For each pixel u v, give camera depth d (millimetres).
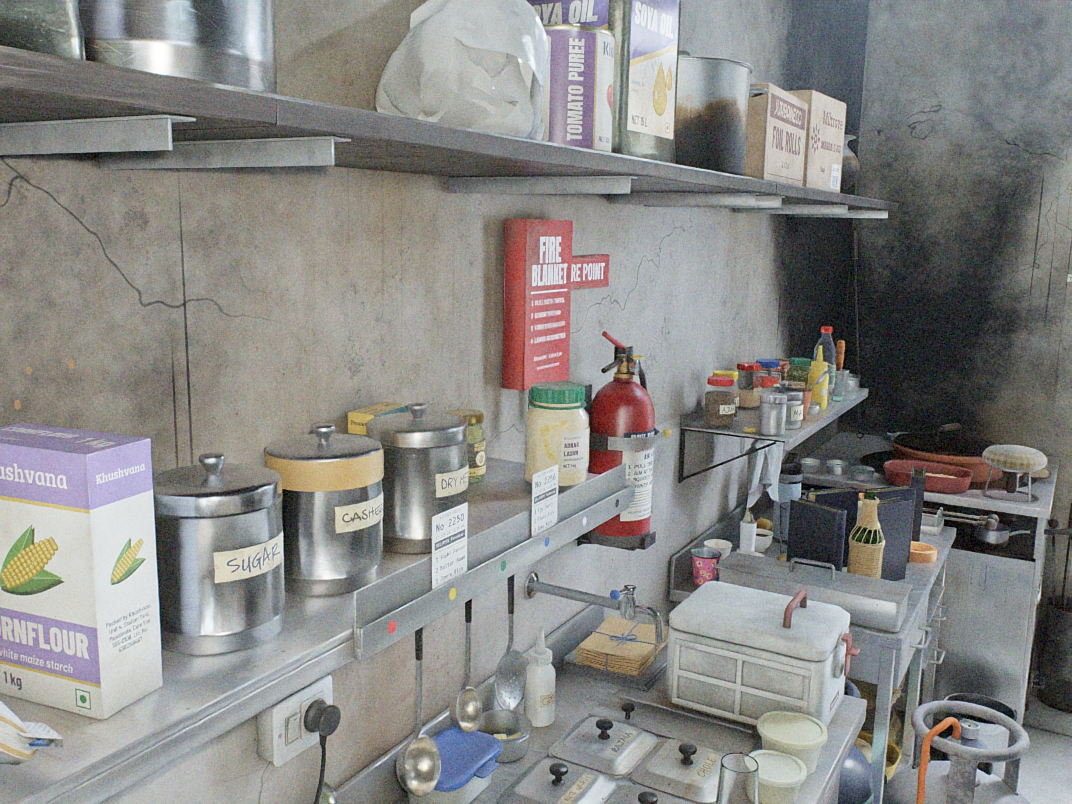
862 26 3998
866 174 4163
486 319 1735
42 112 734
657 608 2636
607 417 2019
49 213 993
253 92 773
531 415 1555
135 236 1084
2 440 820
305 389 1348
